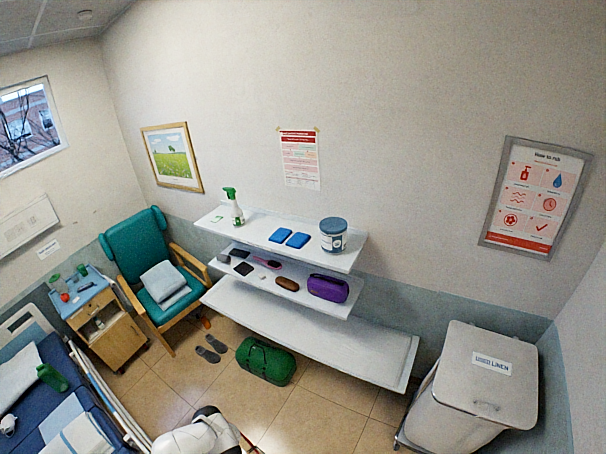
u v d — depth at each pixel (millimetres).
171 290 1990
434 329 1307
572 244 702
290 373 1797
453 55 665
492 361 863
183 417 1587
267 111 1161
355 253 1137
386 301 1393
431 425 961
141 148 1935
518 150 693
